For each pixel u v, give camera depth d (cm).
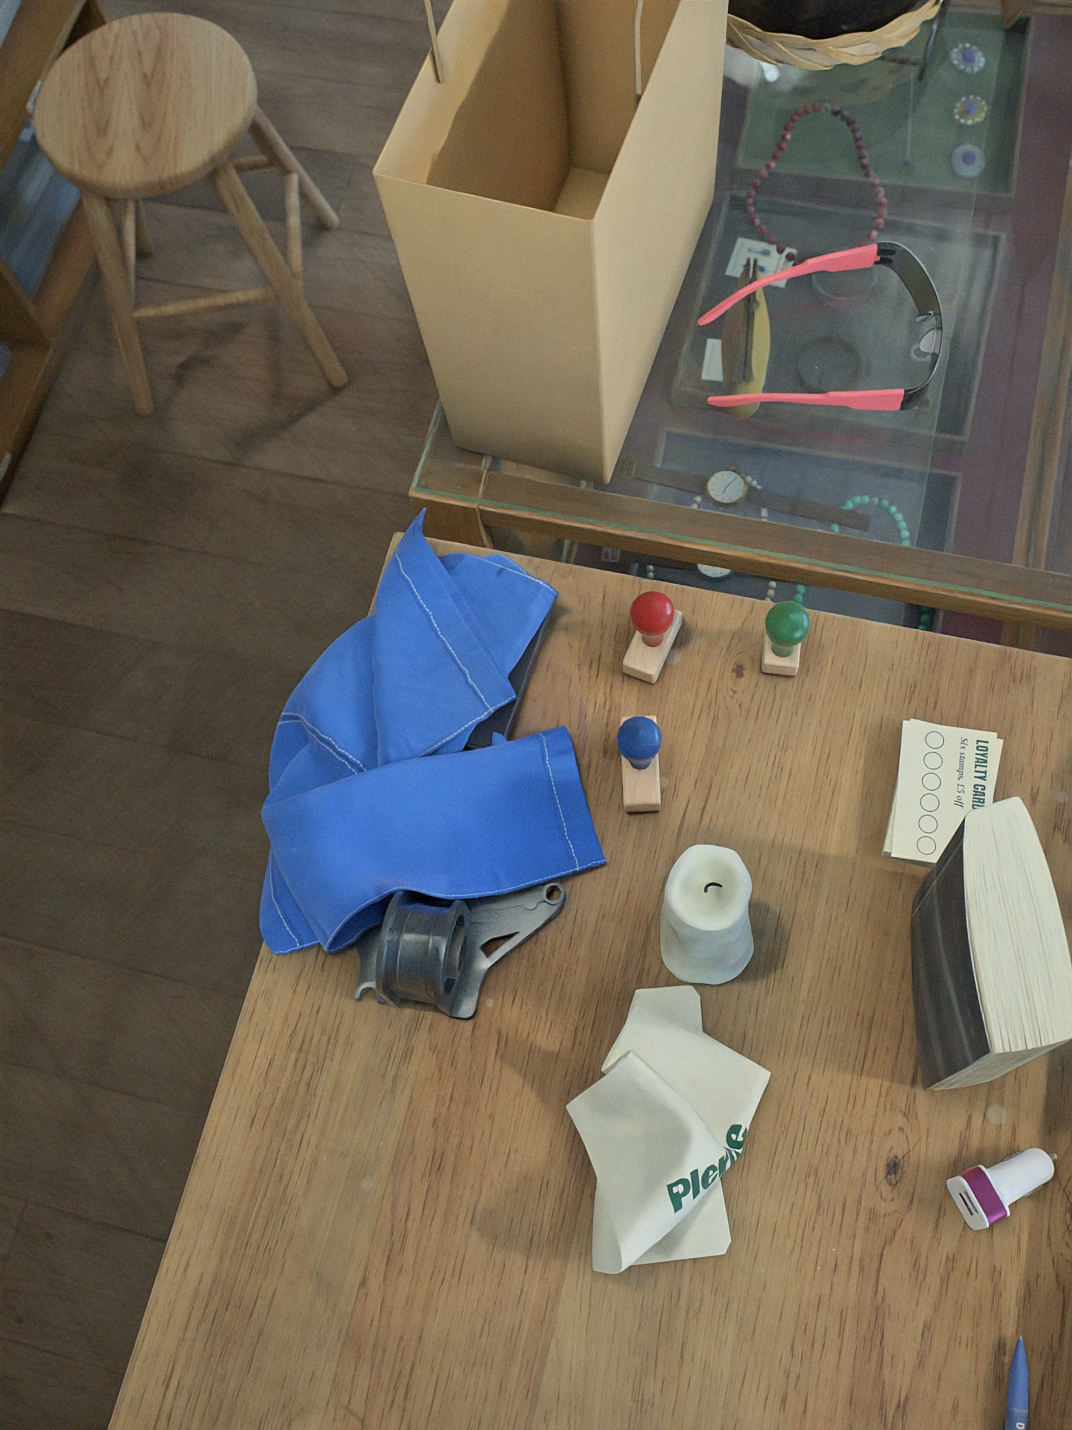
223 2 243.7
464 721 83.5
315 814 81.1
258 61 237.7
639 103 70.0
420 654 85.9
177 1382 74.3
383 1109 78.6
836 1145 75.8
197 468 208.2
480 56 79.4
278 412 210.6
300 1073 79.8
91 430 212.5
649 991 79.5
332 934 78.6
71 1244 168.4
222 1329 75.1
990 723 83.8
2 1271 168.1
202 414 211.7
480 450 93.6
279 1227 76.8
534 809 83.2
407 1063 79.4
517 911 81.3
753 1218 74.8
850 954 79.5
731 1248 74.3
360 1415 72.9
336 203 224.6
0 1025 179.3
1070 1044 76.6
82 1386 162.4
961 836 64.5
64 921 183.8
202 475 207.7
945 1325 72.0
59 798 190.3
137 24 181.3
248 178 228.3
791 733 84.7
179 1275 76.3
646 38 89.2
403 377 211.0
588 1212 75.6
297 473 206.3
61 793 190.6
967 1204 72.8
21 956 182.5
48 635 199.9
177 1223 77.3
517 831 82.6
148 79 177.9
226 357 215.4
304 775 85.2
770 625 80.8
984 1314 72.1
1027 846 63.3
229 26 241.4
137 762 191.3
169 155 172.5
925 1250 73.4
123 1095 174.6
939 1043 70.8
